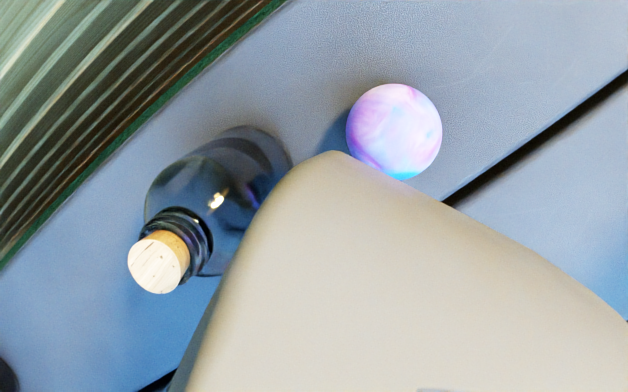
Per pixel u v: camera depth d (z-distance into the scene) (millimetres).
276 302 50
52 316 266
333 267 58
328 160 87
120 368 269
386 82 208
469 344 58
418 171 189
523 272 84
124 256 247
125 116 676
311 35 206
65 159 617
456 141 211
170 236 133
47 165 568
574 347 68
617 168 205
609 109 199
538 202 214
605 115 199
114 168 234
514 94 203
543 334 67
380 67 206
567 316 76
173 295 249
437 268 68
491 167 229
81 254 250
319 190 71
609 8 186
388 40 203
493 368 57
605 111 199
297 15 204
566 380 61
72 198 243
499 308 67
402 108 178
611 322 84
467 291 67
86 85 428
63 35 299
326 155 94
